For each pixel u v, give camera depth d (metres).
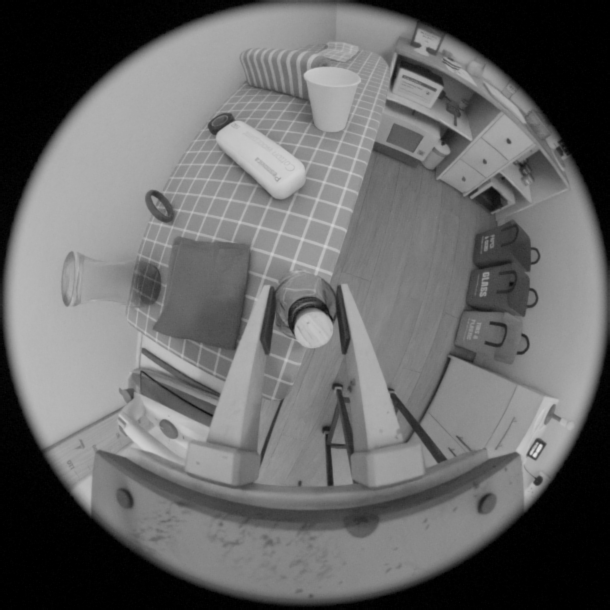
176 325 0.260
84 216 0.150
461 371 0.885
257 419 0.061
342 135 0.256
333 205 0.260
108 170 0.155
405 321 1.112
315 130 0.259
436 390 1.102
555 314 0.437
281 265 0.265
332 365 1.140
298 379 1.153
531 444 0.274
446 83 0.445
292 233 0.264
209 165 0.270
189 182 0.273
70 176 0.087
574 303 0.296
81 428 0.159
